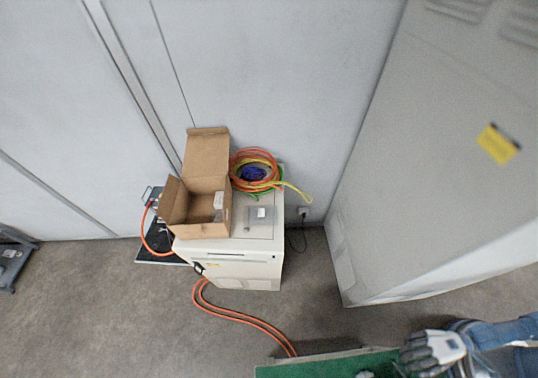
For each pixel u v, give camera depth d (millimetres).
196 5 598
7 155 995
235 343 1369
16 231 1688
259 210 911
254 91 848
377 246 925
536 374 878
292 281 1626
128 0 567
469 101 440
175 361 1303
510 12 320
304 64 769
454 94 478
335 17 645
